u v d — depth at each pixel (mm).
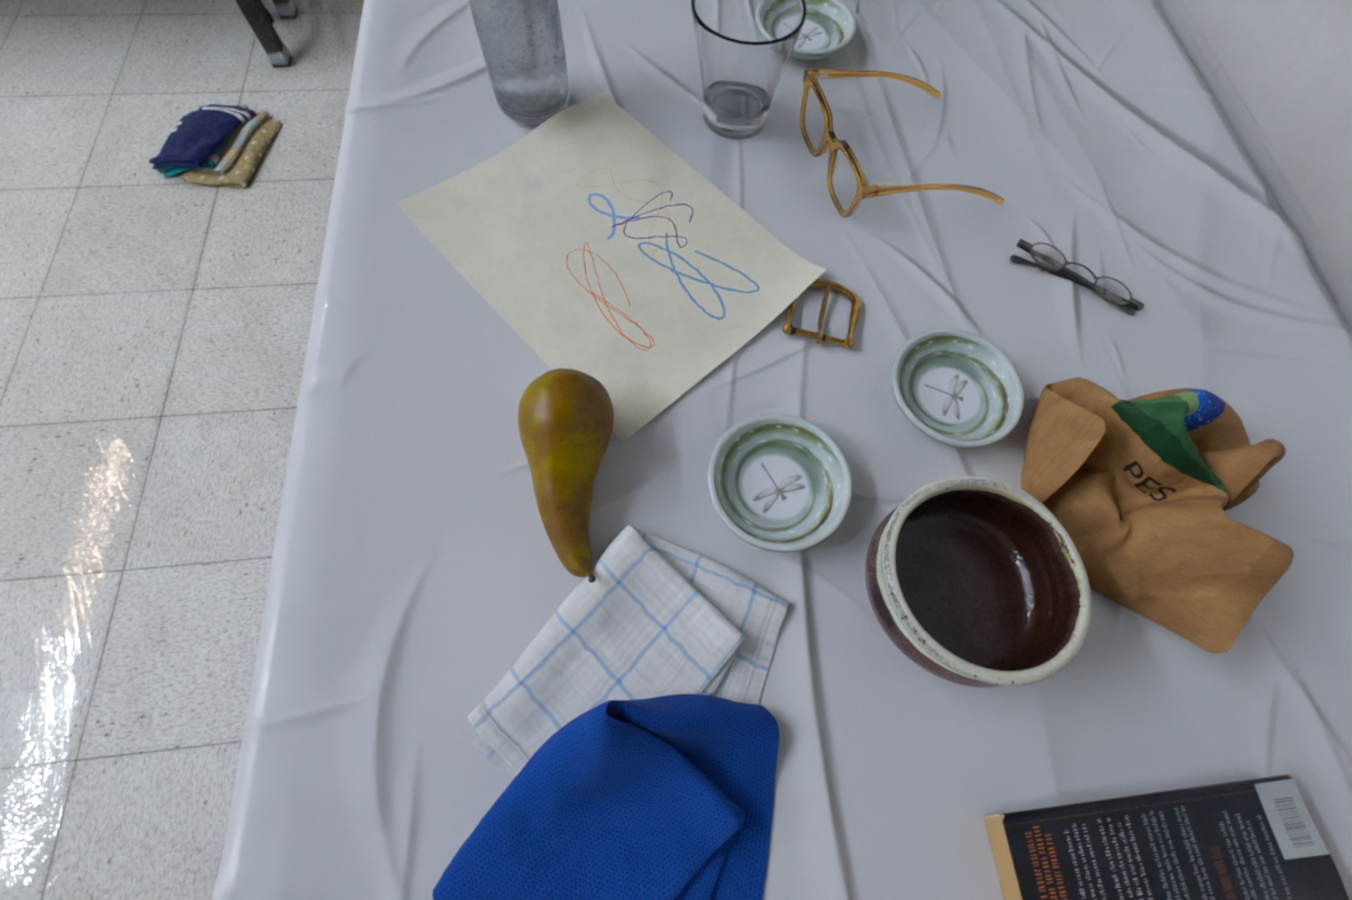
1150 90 597
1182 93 591
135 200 1398
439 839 333
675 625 374
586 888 321
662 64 581
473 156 522
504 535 399
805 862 339
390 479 404
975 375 456
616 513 409
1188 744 374
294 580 368
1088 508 402
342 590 373
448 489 408
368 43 544
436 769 345
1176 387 473
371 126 513
